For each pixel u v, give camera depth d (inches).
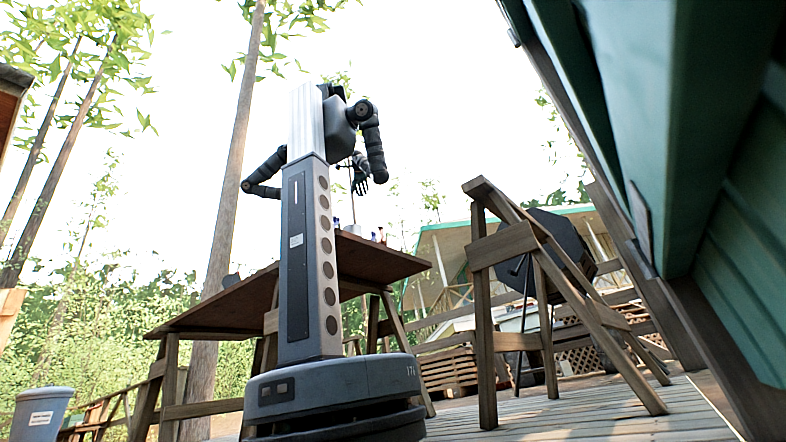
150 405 77.27
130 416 182.63
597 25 7.03
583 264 74.87
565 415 36.66
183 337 94.27
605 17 6.32
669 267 16.97
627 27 5.56
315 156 41.46
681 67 4.74
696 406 28.67
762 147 6.45
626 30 5.67
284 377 26.65
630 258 74.39
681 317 20.62
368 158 52.12
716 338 18.35
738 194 9.10
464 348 131.64
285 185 41.06
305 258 34.59
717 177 8.21
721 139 6.64
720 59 4.70
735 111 5.87
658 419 26.45
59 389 142.90
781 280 8.58
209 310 76.23
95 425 186.65
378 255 62.92
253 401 27.48
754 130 6.42
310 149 42.56
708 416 24.45
